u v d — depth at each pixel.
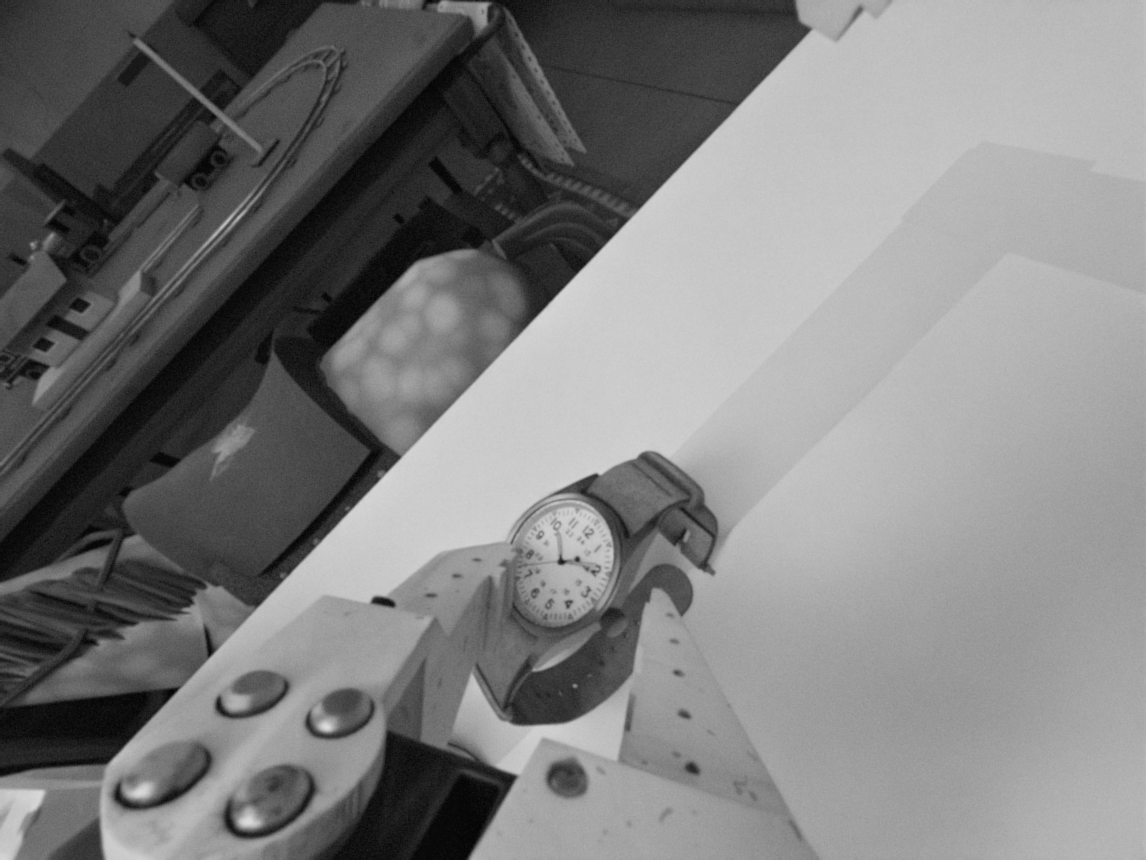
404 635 0.066
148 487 0.496
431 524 0.260
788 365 0.203
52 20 2.142
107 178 2.490
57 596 0.463
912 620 0.149
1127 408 0.146
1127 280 0.160
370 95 0.742
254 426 0.487
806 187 0.238
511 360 0.286
